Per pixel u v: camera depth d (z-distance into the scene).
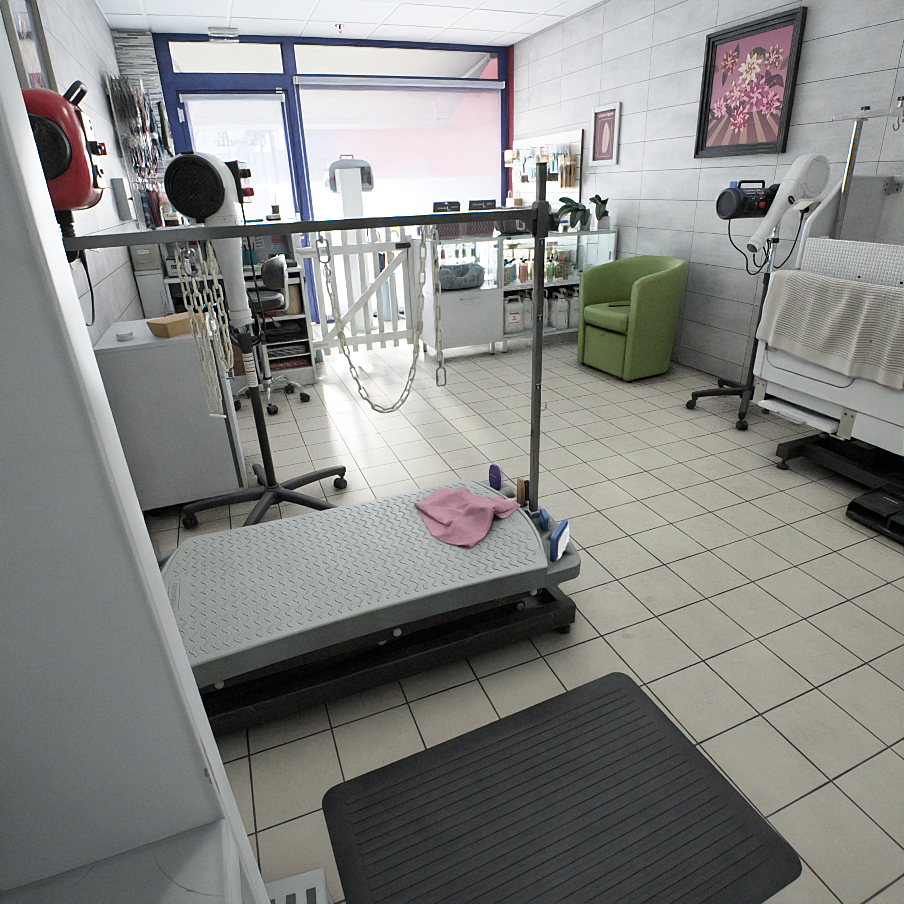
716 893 1.057
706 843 1.142
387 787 1.284
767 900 1.048
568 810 1.222
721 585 1.904
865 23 2.595
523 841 1.164
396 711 1.488
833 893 1.050
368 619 1.419
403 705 1.505
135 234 1.143
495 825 1.198
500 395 3.707
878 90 2.609
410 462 2.848
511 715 1.463
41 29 2.050
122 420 2.210
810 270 2.424
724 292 3.716
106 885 0.148
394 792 1.272
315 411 3.553
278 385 3.990
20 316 0.102
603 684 1.537
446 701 1.513
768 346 2.581
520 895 1.072
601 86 4.432
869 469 2.373
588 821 1.197
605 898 1.060
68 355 0.107
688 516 2.305
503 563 1.570
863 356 2.176
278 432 3.262
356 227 1.301
